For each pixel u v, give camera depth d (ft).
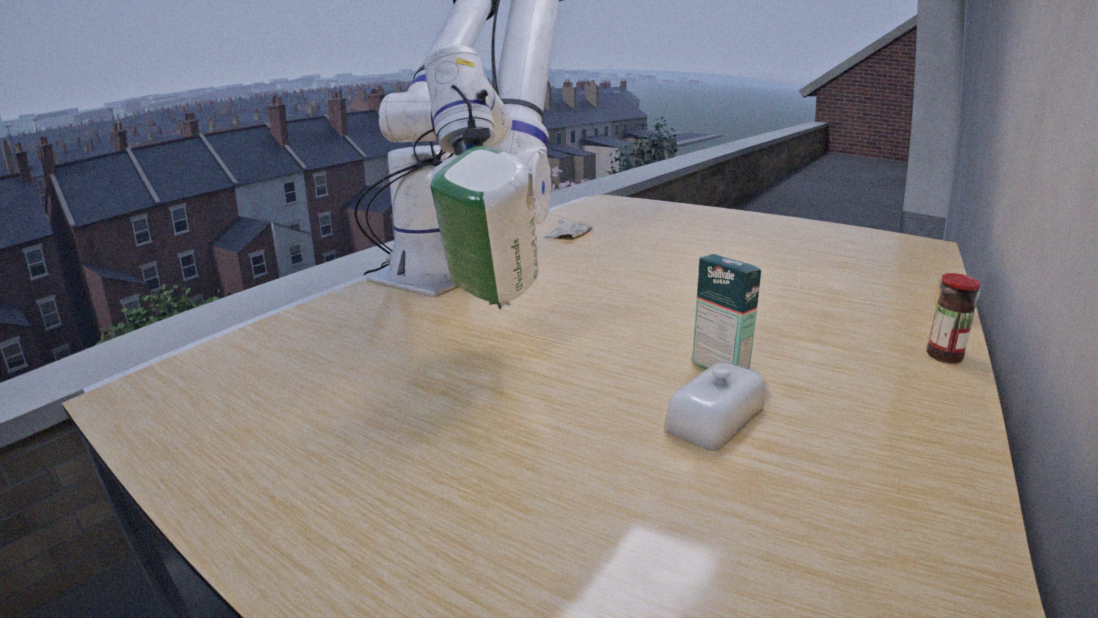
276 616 1.525
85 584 4.217
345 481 2.171
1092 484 1.689
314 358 3.195
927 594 1.461
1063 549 1.773
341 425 2.549
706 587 1.632
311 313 3.841
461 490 2.127
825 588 1.564
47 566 3.947
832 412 2.500
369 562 1.769
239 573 1.677
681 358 3.087
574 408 2.657
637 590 1.645
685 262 4.662
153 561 3.077
